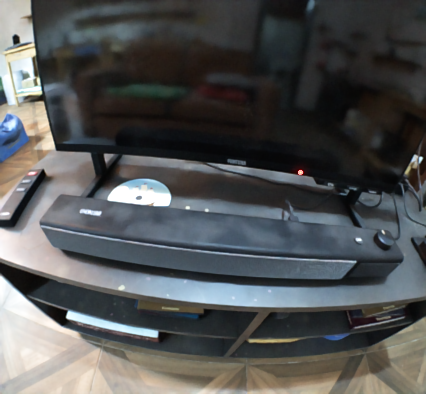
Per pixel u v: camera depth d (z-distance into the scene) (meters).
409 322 0.432
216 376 0.555
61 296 0.416
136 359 0.563
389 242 0.265
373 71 0.248
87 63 0.263
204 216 0.286
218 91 0.295
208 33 0.242
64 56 0.251
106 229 0.250
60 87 0.284
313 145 0.341
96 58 0.259
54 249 0.279
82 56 0.255
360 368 0.564
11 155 1.331
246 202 0.410
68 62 0.258
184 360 0.585
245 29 0.236
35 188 0.365
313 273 0.273
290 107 0.303
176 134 0.342
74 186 0.391
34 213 0.323
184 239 0.254
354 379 0.536
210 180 0.450
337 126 0.314
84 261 0.274
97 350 0.558
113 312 0.416
